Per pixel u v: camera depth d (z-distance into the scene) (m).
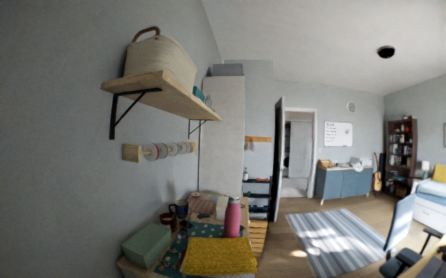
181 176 0.997
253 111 2.325
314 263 1.028
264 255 1.322
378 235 1.030
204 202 0.973
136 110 0.533
